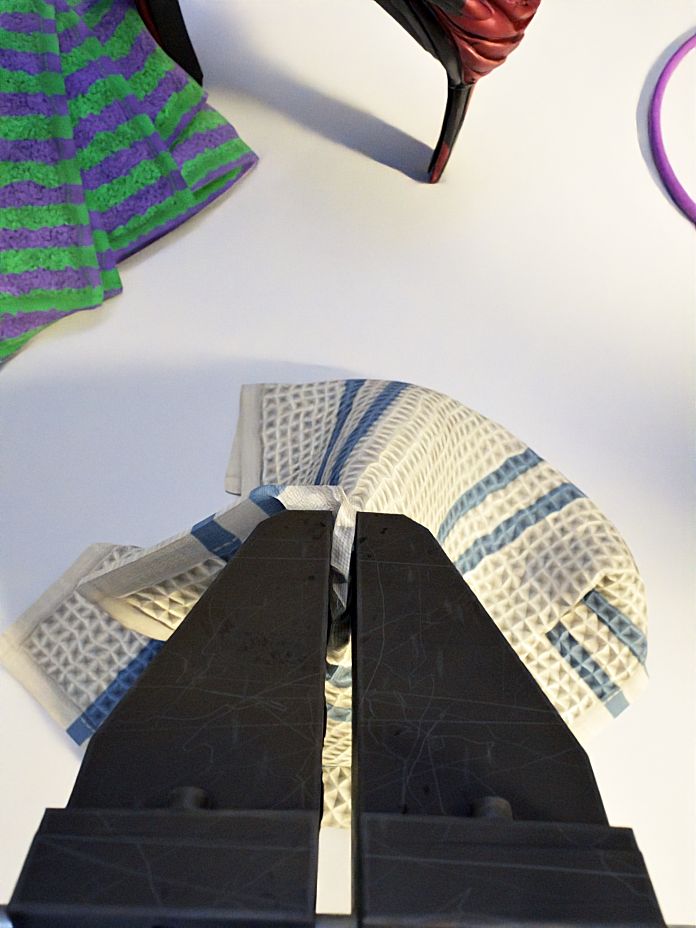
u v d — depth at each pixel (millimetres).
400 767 102
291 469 281
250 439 299
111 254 315
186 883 82
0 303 301
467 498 277
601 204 340
